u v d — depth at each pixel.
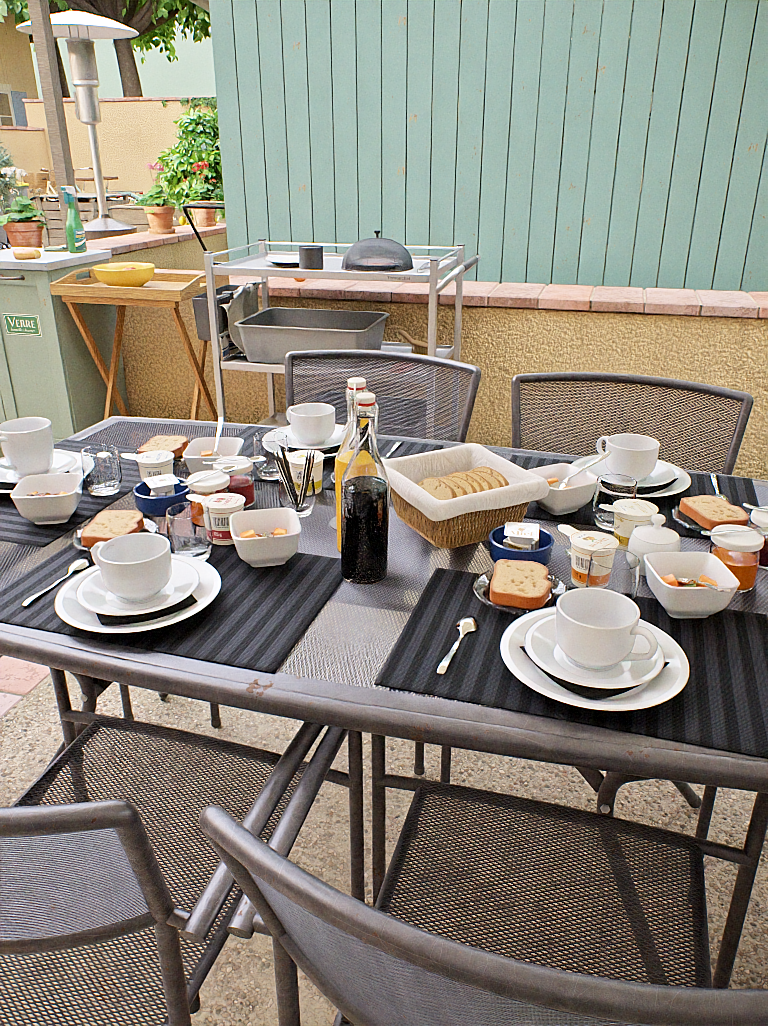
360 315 3.329
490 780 1.836
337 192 3.914
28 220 4.421
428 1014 0.610
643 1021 0.491
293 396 2.109
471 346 3.388
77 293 3.229
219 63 3.830
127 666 0.972
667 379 1.831
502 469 1.345
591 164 3.571
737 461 3.276
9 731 1.994
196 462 1.472
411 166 3.777
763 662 0.973
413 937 0.529
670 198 3.540
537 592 1.064
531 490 1.254
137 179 12.676
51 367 3.439
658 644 0.954
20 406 3.572
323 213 3.972
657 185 3.534
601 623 0.976
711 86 3.342
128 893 0.744
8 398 3.563
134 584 1.037
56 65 4.113
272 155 3.929
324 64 3.707
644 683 0.922
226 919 1.010
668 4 3.274
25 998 0.922
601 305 3.169
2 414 3.606
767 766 0.812
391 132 3.742
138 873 0.703
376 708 0.895
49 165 12.958
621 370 3.261
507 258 3.821
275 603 1.101
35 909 0.738
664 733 0.854
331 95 3.750
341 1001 0.717
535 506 1.402
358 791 1.226
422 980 0.569
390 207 3.874
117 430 1.794
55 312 3.342
